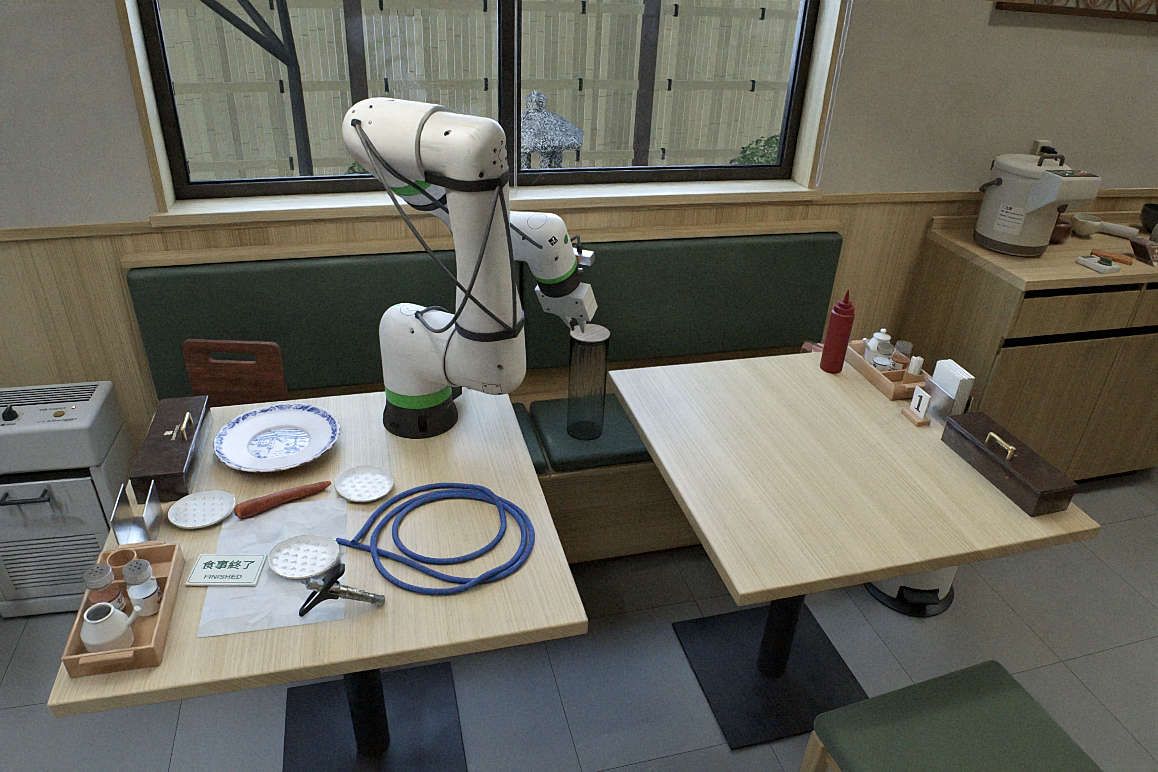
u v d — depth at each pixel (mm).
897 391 1775
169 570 1163
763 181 2348
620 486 2124
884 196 2384
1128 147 2545
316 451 1476
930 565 1327
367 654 1095
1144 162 2595
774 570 1281
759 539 1347
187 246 1937
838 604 2205
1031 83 2327
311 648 1098
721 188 2256
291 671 1068
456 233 1283
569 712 1859
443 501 1401
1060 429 2479
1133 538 2504
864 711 1373
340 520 1341
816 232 2341
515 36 1861
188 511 1336
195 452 1434
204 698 1837
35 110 1699
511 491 1435
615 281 2206
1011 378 2298
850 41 2116
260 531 1306
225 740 1743
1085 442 2549
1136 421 2569
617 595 2204
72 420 1781
